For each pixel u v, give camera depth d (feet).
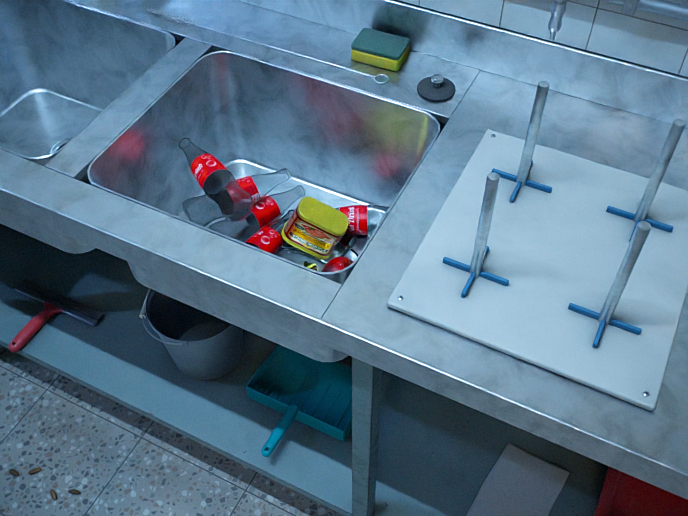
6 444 6.133
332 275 3.555
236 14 4.943
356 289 3.483
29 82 5.759
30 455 6.069
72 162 4.047
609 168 3.928
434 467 5.283
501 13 4.234
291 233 4.583
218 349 5.416
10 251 6.591
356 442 4.202
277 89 4.707
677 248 3.574
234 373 5.783
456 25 4.399
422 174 3.966
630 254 2.942
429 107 4.318
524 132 4.173
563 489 5.173
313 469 5.281
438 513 5.073
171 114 4.548
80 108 5.675
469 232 3.650
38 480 5.934
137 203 3.861
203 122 4.883
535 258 3.542
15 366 6.606
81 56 5.374
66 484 5.911
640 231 2.840
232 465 6.001
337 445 5.395
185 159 4.831
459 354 3.252
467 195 3.810
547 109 4.298
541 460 5.301
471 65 4.543
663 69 4.024
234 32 4.811
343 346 3.406
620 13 3.921
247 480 5.920
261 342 5.963
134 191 4.458
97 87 5.525
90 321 6.052
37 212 3.896
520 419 3.151
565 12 4.056
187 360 5.478
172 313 5.797
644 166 3.992
